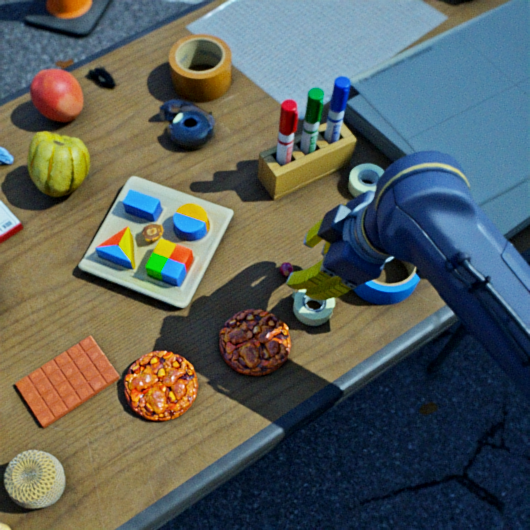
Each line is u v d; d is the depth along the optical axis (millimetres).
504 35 988
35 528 727
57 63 2094
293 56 1033
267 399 784
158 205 869
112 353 817
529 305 551
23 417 784
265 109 986
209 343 819
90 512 732
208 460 753
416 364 1599
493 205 854
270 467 1500
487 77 952
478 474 1477
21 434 775
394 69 966
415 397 1562
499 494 1456
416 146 901
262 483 1485
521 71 955
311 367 800
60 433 774
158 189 903
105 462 757
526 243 867
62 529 725
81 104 964
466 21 1054
